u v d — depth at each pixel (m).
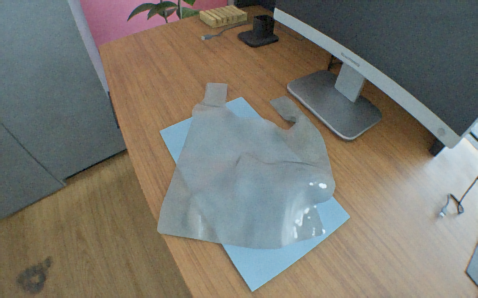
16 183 0.907
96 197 1.136
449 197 0.388
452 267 0.299
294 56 0.672
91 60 0.804
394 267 0.311
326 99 0.535
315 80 0.580
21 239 0.929
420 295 0.278
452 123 0.305
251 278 0.305
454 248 0.320
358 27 0.396
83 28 0.839
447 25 0.256
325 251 0.333
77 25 0.682
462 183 0.409
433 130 0.342
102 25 1.203
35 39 0.605
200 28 0.777
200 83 0.573
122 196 1.152
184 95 0.544
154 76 0.591
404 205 0.380
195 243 0.338
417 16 0.292
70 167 1.084
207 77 0.589
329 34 0.462
